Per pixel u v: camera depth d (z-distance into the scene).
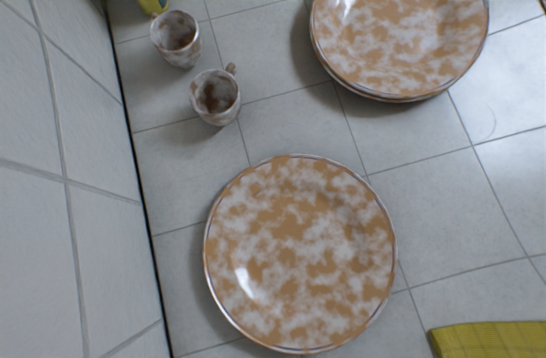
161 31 0.423
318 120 0.431
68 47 0.335
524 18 0.454
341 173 0.392
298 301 0.373
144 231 0.394
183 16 0.413
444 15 0.439
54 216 0.238
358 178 0.388
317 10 0.435
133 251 0.350
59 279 0.226
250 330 0.354
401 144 0.419
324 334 0.352
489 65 0.441
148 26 0.472
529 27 0.451
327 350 0.346
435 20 0.441
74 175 0.279
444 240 0.390
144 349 0.315
